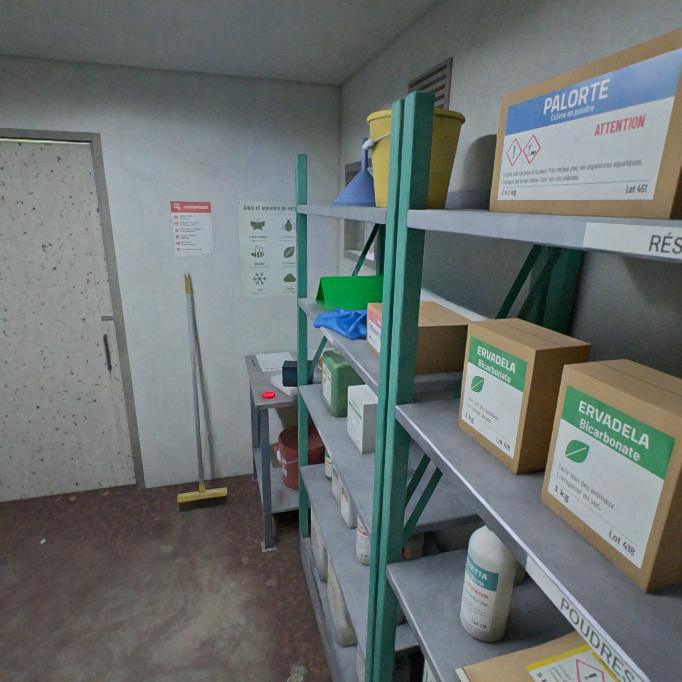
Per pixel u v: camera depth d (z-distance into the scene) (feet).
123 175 7.569
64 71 6.949
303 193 5.789
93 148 7.332
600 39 2.813
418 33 5.138
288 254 8.698
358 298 5.623
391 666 3.680
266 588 6.955
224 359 8.970
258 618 6.452
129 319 8.264
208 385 9.037
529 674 2.341
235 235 8.339
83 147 7.455
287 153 8.169
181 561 7.446
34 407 8.434
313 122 8.136
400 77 5.677
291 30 5.538
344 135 8.117
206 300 8.540
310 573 6.631
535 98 1.855
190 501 8.642
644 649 1.341
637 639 1.372
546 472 1.963
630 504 1.569
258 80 7.702
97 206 7.758
